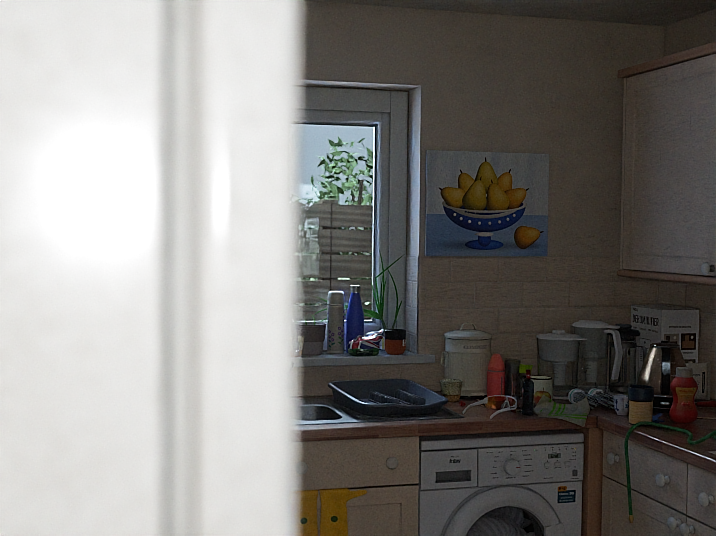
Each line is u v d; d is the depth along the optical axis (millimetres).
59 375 450
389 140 3983
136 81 453
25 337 445
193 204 472
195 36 468
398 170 3986
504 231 3935
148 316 459
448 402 3675
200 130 466
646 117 3654
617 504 3349
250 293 471
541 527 3405
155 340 461
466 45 3881
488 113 3917
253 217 470
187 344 476
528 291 3986
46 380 448
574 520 3460
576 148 4023
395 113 3972
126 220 455
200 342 470
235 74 465
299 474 3180
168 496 478
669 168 3511
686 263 3403
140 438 461
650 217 3629
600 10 3823
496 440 3358
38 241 445
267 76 469
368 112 3955
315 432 3167
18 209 442
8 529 447
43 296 447
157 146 457
